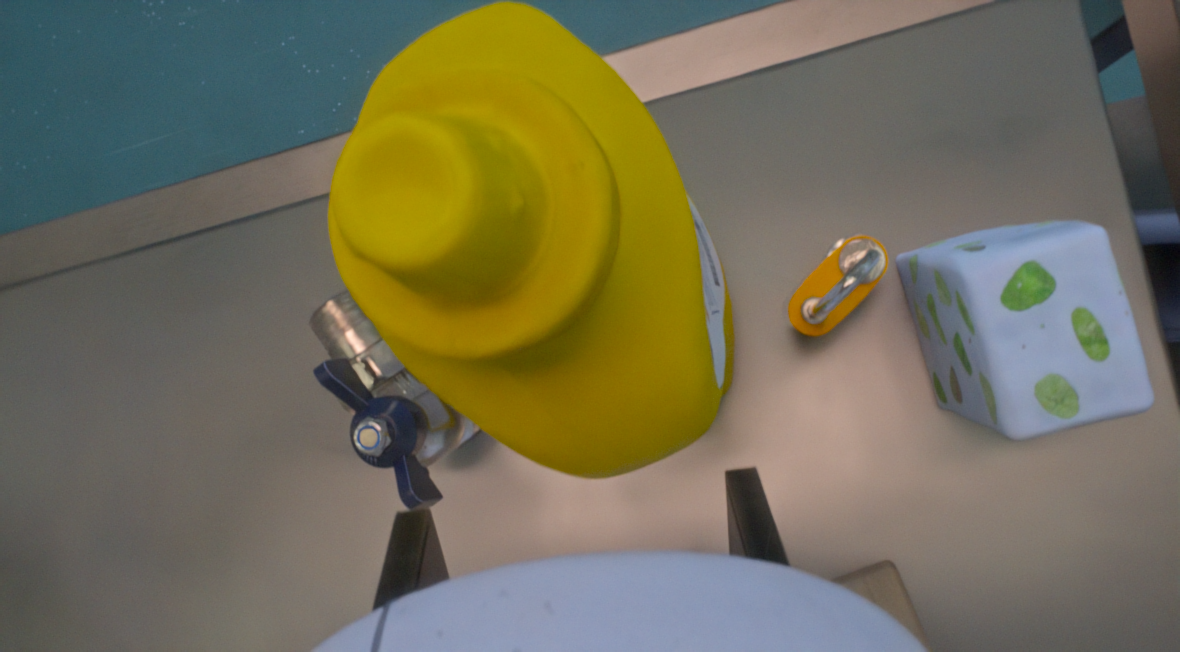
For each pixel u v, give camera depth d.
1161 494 0.258
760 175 0.276
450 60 0.140
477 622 0.072
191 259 0.310
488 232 0.098
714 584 0.075
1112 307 0.185
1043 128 0.262
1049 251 0.187
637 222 0.127
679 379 0.141
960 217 0.266
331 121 1.207
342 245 0.118
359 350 0.258
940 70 0.267
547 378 0.133
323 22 1.206
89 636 0.320
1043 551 0.264
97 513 0.318
